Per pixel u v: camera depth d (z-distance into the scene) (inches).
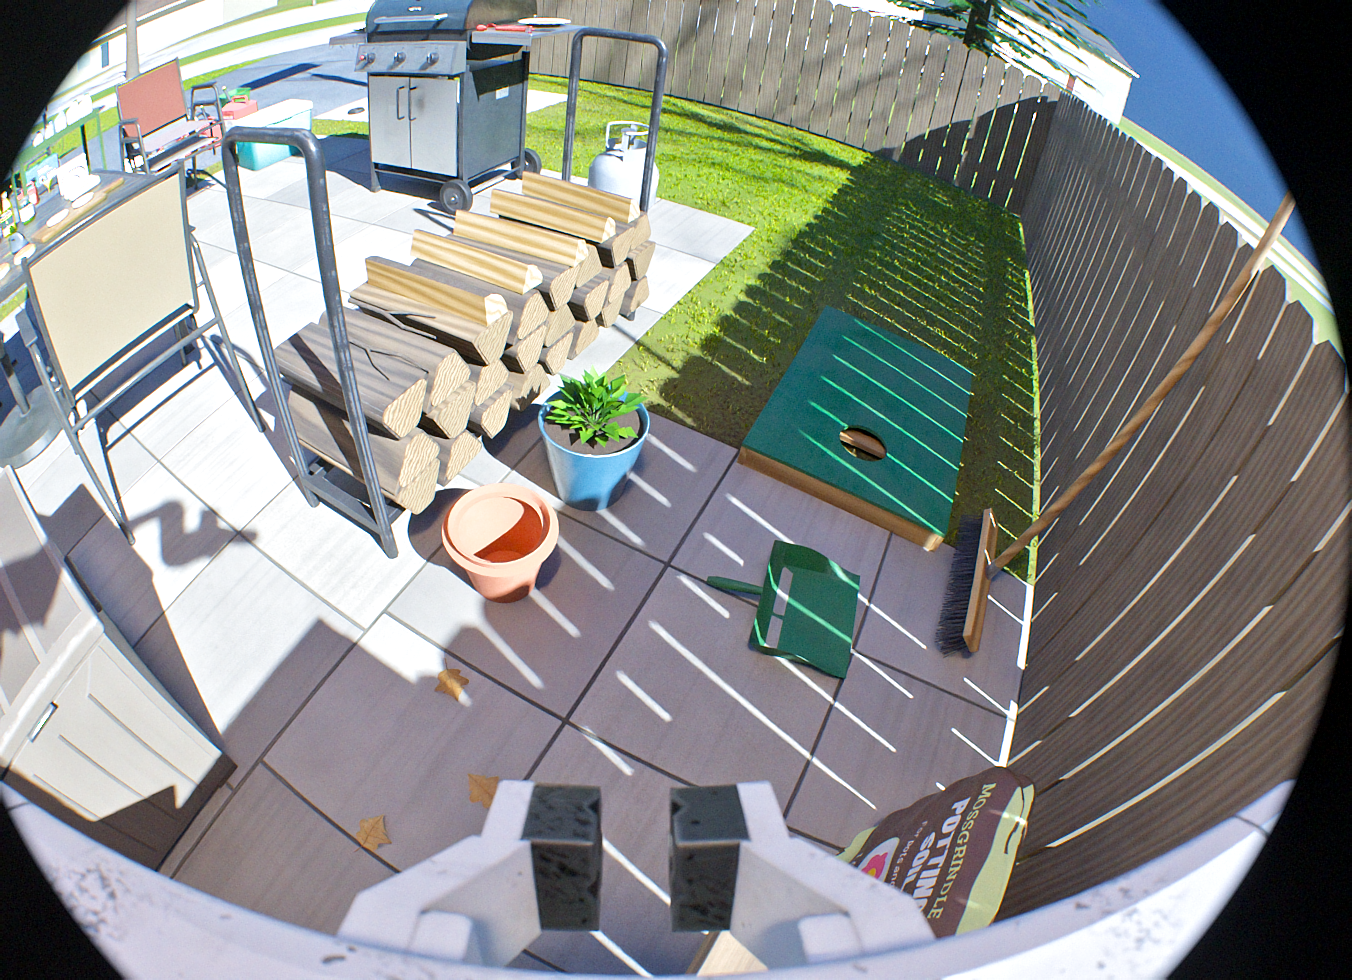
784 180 138.25
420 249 61.89
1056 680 47.95
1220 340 33.82
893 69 147.51
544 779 46.92
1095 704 38.27
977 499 73.08
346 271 93.11
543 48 189.89
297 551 57.84
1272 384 25.15
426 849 41.54
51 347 38.33
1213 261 35.96
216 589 53.34
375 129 103.65
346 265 94.42
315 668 50.13
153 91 91.11
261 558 56.61
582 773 47.65
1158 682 30.63
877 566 64.54
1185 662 28.24
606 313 76.39
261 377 74.38
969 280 116.51
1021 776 30.82
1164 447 41.36
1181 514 35.39
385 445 51.56
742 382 82.28
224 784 41.10
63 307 37.68
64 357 40.89
